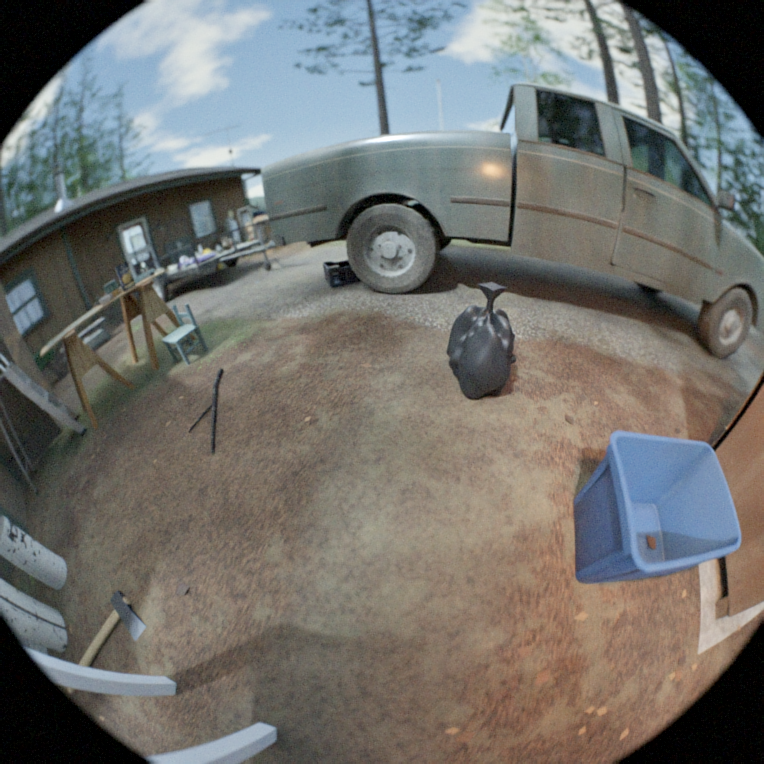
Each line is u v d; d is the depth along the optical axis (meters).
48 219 1.301
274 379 1.323
